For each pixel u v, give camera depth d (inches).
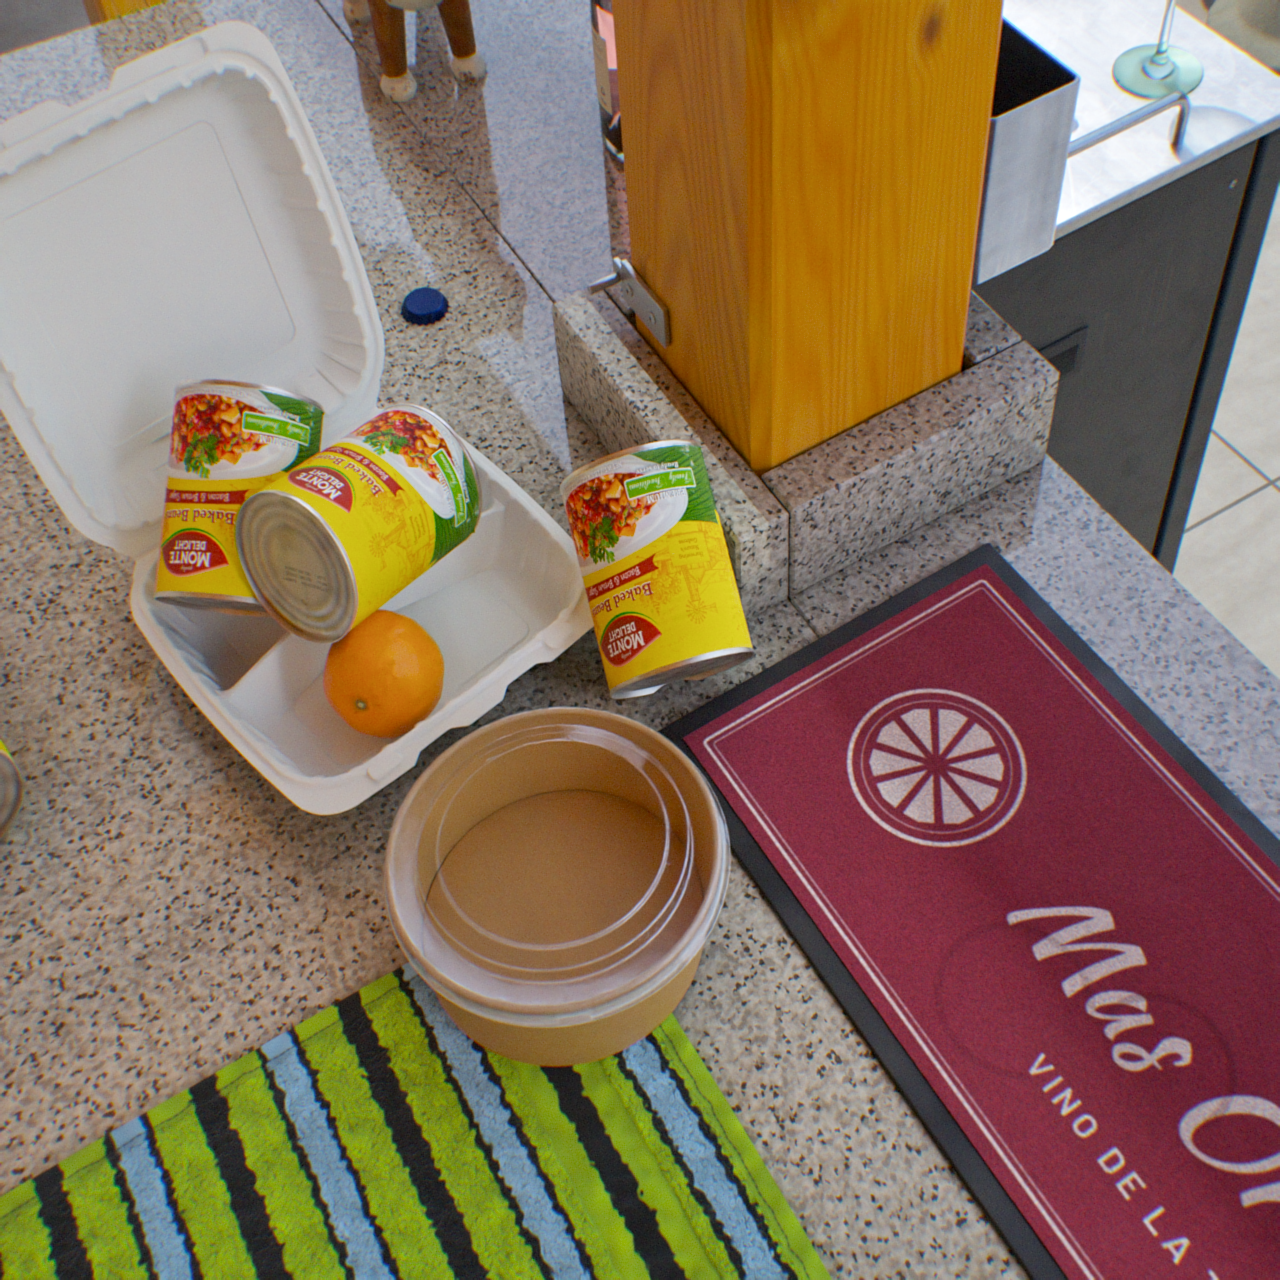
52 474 32.82
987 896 29.68
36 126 30.60
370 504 30.65
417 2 44.45
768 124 27.85
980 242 34.02
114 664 34.30
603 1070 28.02
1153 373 56.70
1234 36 107.81
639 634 30.59
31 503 37.29
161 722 33.31
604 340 36.03
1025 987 28.56
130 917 30.57
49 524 36.86
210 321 34.97
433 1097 27.89
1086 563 34.62
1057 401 54.59
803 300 30.95
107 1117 28.22
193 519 32.01
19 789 31.35
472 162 44.42
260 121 33.80
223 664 34.08
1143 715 32.00
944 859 30.19
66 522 36.88
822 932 29.40
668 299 34.15
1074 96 32.79
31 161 31.36
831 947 29.25
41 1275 26.52
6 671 34.33
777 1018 28.61
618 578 30.81
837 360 32.57
